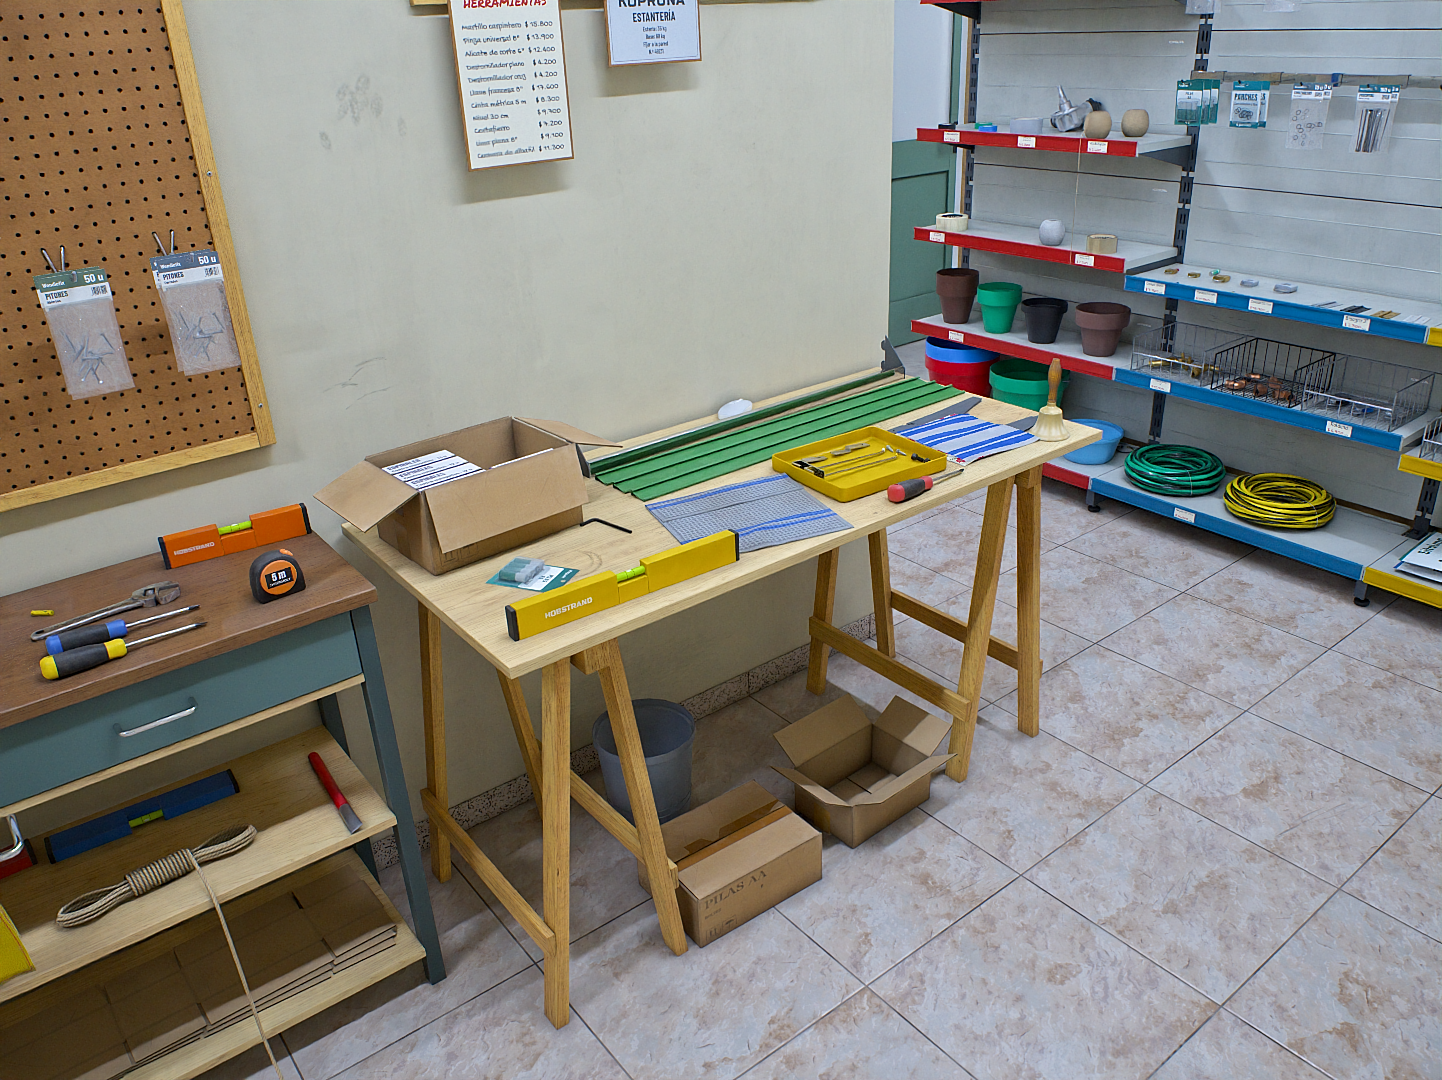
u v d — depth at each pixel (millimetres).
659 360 2303
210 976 1878
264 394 1791
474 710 2292
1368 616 3020
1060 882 2153
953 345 4308
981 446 2152
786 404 2379
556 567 1764
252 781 1905
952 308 4103
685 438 2228
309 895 2052
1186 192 3485
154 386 1688
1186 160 3441
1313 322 2989
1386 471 3239
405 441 2006
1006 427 2244
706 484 2056
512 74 1860
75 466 1654
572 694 2443
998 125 3935
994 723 2647
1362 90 2791
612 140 2072
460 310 1991
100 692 1437
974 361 4063
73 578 1713
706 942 2042
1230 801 2347
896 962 1989
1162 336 3797
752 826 2166
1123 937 2016
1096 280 3840
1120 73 3538
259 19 1638
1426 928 1994
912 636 3034
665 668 2595
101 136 1539
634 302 2218
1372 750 2480
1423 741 2500
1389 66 2914
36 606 1630
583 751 2511
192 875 1692
